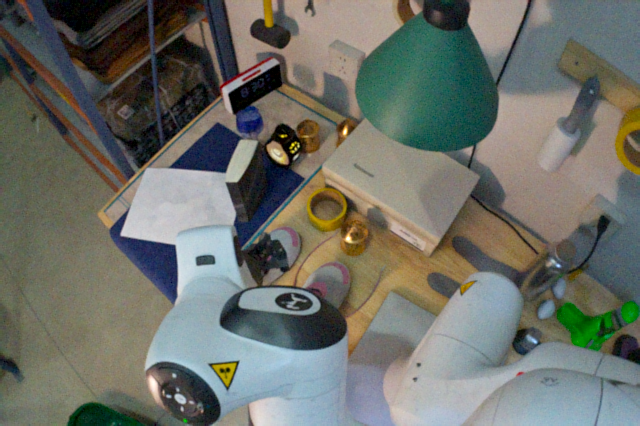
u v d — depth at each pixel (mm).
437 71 357
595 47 570
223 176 1085
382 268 972
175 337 323
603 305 916
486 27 700
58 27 929
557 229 959
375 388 837
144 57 1072
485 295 533
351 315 924
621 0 472
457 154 1024
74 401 1513
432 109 374
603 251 889
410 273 968
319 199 1042
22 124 2285
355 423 392
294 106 1202
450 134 386
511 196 997
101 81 996
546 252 790
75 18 799
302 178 1082
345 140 1003
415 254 990
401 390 509
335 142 1140
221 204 1047
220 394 304
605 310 910
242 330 337
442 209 917
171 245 995
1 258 1827
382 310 916
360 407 818
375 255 990
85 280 1787
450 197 931
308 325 340
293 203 1054
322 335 341
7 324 1656
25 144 2198
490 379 446
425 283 957
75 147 2013
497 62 744
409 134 392
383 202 925
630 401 217
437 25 337
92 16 836
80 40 879
